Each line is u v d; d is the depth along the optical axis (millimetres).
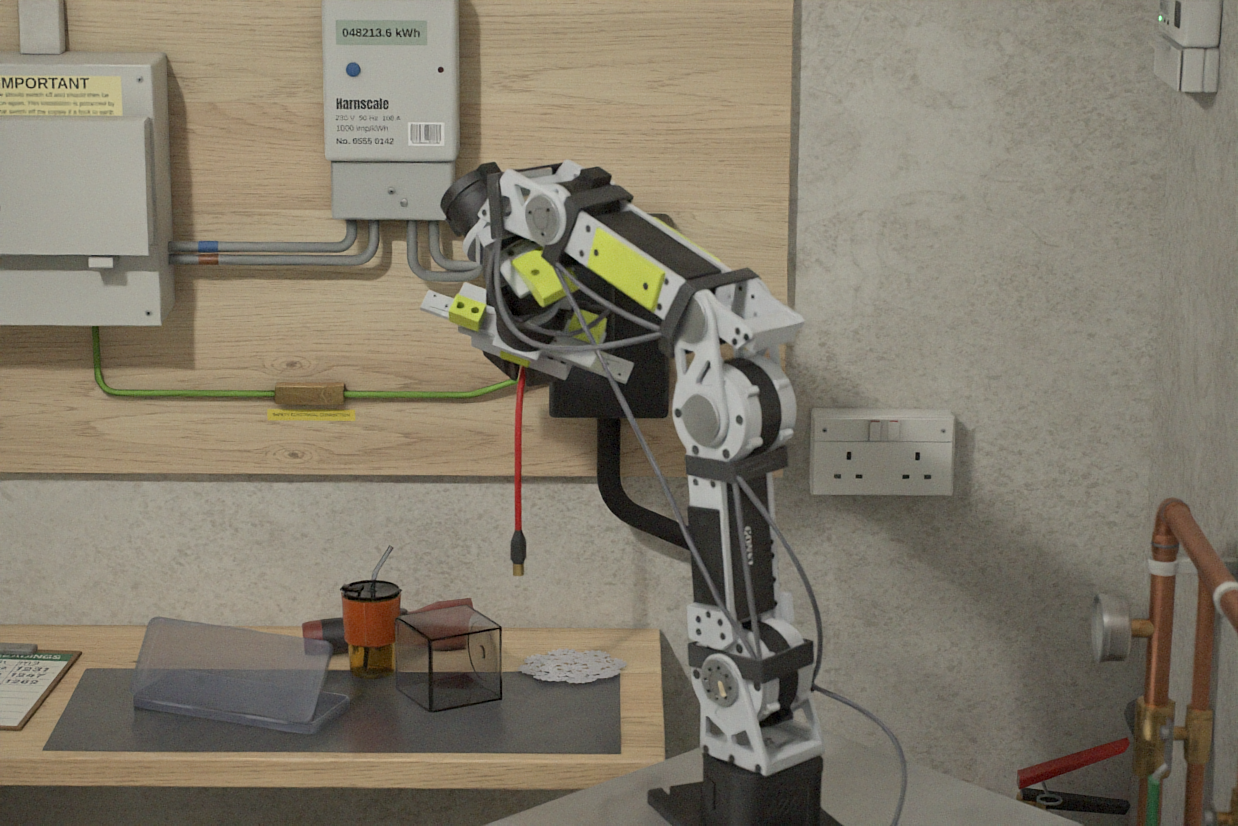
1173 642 2800
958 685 2995
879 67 2824
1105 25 2811
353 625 2797
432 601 2973
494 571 2964
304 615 2978
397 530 2953
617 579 2966
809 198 2859
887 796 2511
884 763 2585
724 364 2337
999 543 2953
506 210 2496
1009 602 2970
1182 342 2765
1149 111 2834
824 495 2941
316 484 2940
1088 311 2888
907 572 2962
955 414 2917
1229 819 2188
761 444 2326
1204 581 2294
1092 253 2872
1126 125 2837
